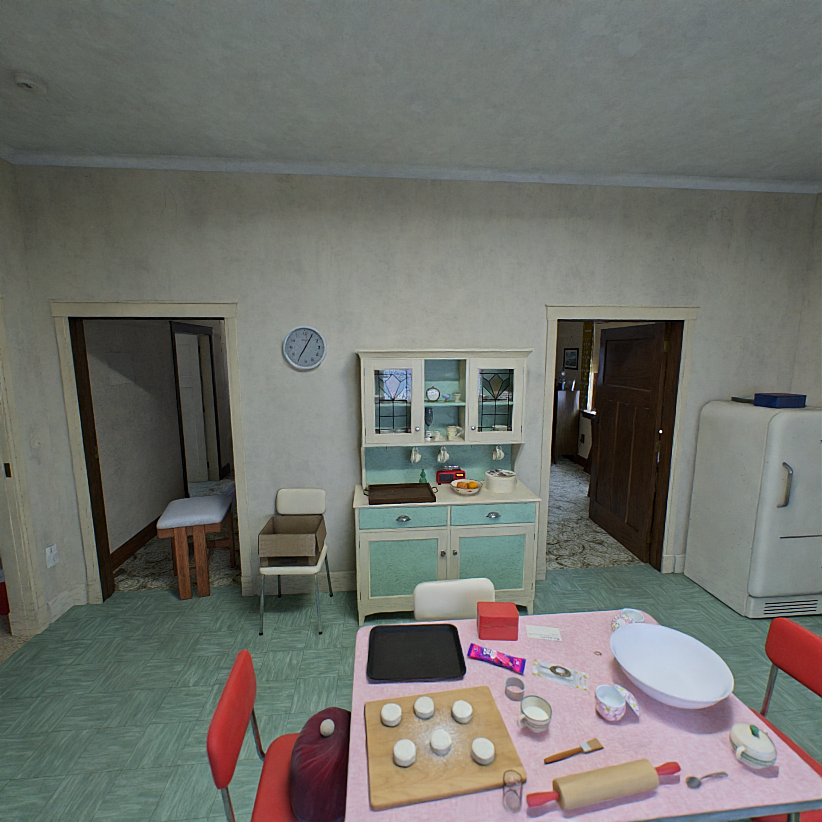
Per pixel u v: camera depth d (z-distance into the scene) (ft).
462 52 5.619
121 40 5.378
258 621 9.275
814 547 8.937
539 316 9.954
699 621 9.235
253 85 6.304
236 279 9.201
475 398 9.228
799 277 10.420
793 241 10.266
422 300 9.643
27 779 5.829
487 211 9.483
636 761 3.425
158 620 9.311
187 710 6.965
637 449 12.059
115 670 7.843
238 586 10.665
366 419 9.071
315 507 9.801
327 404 9.795
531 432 10.368
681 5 4.851
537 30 5.233
